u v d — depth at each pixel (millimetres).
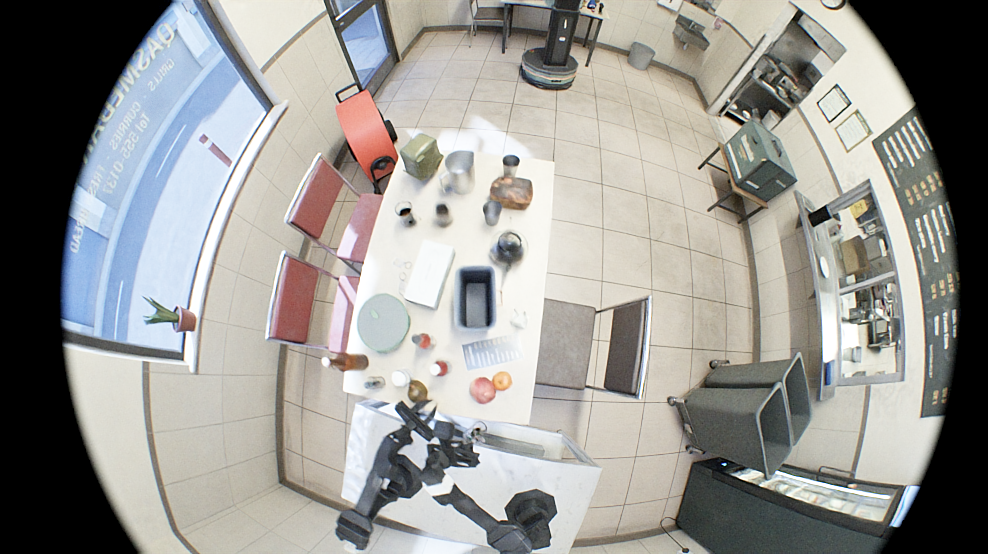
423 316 1016
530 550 534
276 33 656
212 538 410
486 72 2276
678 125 2310
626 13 1899
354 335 984
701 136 2317
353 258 1333
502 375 947
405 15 1863
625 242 1948
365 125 1274
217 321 940
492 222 1056
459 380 979
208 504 570
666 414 1714
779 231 1587
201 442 692
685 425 1567
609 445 1656
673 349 1811
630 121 2239
